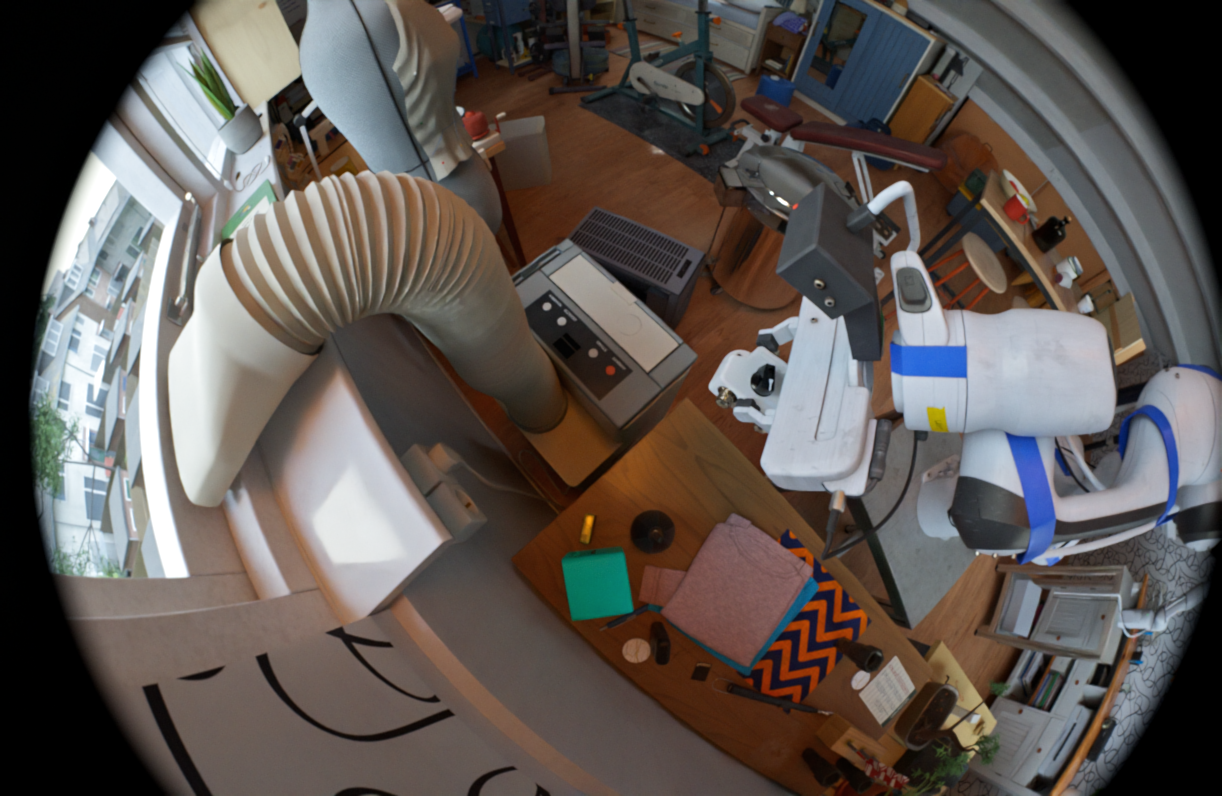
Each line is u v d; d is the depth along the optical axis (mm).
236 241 127
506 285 375
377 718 129
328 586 201
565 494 1269
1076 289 708
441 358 1455
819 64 1734
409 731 140
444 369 1424
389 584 207
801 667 456
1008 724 744
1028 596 1023
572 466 821
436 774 123
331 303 193
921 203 1928
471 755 160
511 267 1574
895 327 1607
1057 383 113
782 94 1721
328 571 204
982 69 1003
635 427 777
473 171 544
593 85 2029
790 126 1322
